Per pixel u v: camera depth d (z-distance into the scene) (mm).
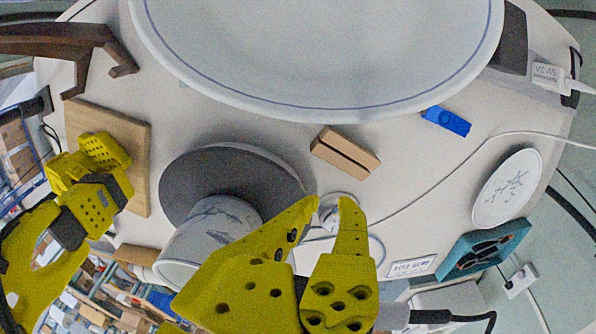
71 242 100
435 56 51
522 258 432
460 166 192
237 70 59
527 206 228
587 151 181
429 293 612
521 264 428
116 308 1502
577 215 156
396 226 249
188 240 120
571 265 187
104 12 106
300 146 193
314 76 72
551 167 178
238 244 85
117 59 128
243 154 155
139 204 234
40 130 931
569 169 265
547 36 75
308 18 71
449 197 220
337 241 81
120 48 130
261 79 62
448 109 161
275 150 197
